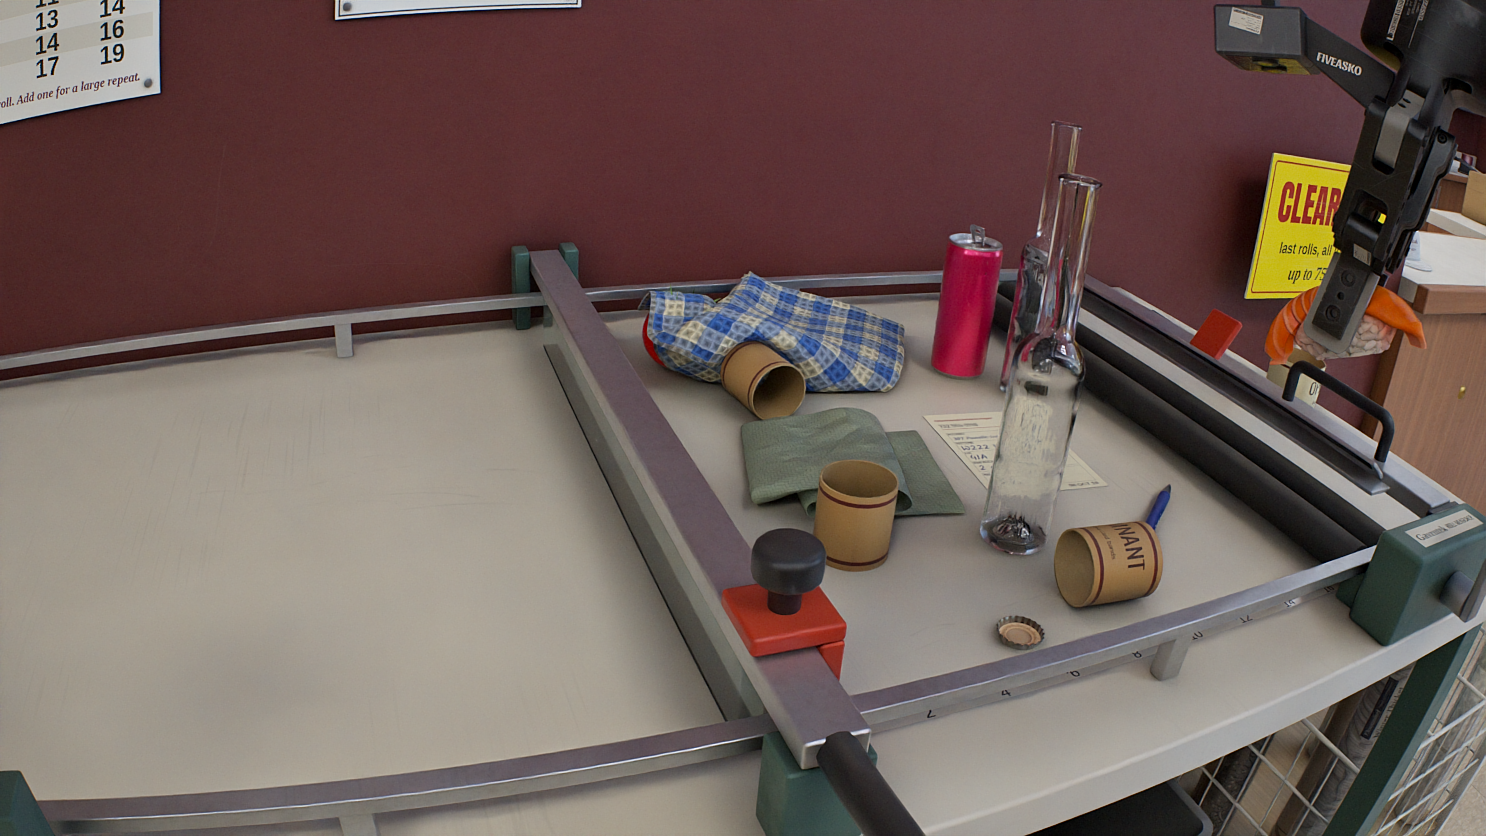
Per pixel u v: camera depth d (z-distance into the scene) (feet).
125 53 2.412
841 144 3.498
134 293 2.779
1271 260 4.301
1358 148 0.997
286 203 2.874
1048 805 1.603
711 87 3.233
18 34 2.207
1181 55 3.836
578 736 1.638
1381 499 2.610
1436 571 1.890
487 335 3.190
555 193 3.210
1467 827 4.897
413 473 2.372
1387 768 2.728
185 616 1.774
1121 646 1.728
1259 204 4.385
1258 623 2.035
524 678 1.757
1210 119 4.045
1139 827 3.377
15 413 2.460
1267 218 4.172
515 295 3.120
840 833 1.456
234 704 1.580
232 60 2.594
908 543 2.263
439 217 3.098
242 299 2.950
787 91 3.334
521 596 1.977
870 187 3.618
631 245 3.392
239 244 2.867
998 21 3.480
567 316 2.703
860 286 3.794
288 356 2.951
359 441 2.493
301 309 3.048
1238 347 4.761
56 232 2.569
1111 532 2.030
